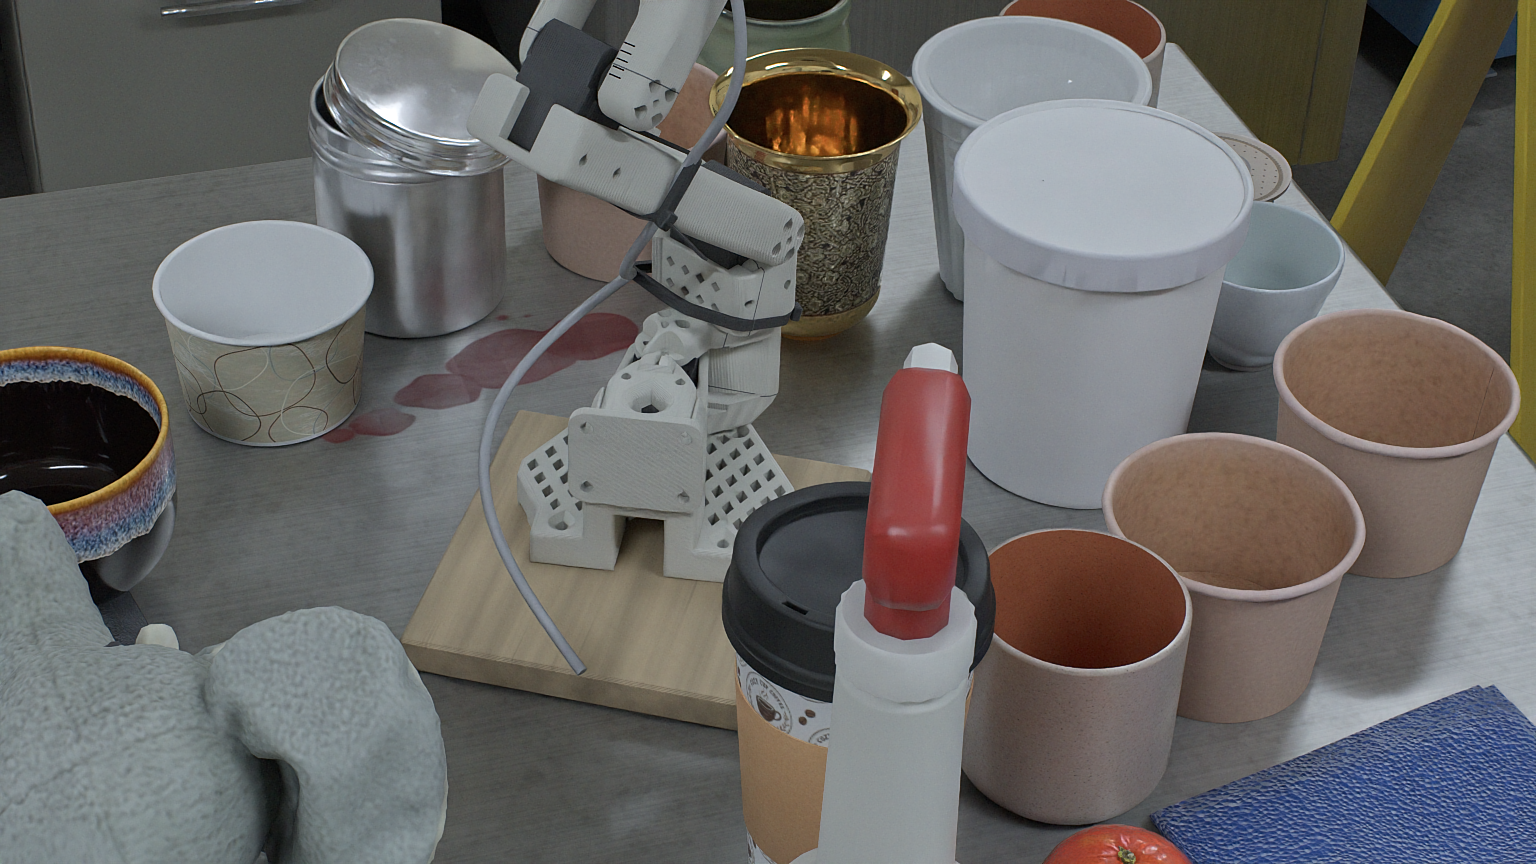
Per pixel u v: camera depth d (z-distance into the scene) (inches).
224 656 30.78
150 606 43.25
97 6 99.95
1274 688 41.74
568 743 41.18
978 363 45.35
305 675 30.71
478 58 48.33
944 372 30.00
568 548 43.11
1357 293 51.21
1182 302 43.56
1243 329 47.81
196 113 103.70
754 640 34.85
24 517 33.27
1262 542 43.72
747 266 42.92
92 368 43.36
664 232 43.55
